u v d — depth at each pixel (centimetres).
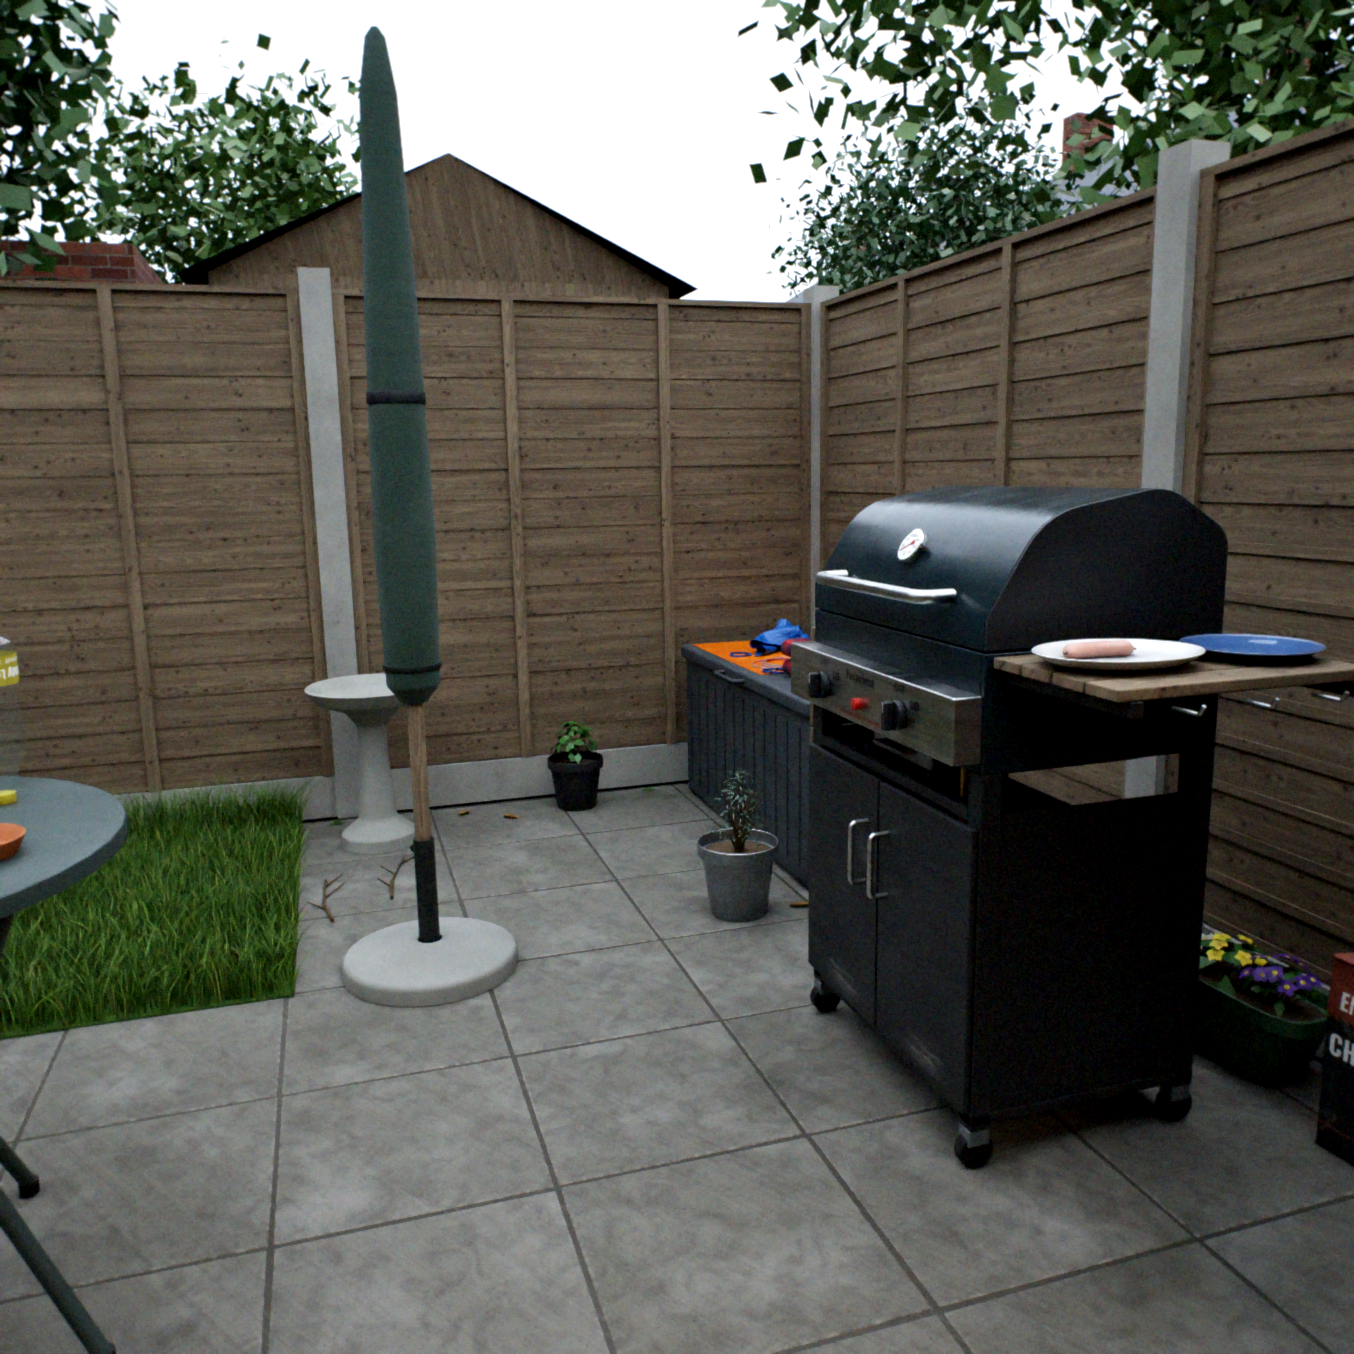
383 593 252.9
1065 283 285.0
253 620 379.5
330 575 380.7
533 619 409.0
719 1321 158.0
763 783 344.6
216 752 382.6
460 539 396.2
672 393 411.0
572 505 406.5
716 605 430.0
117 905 293.7
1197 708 188.6
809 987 260.0
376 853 357.2
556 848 359.8
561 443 401.5
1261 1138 198.5
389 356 242.7
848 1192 186.2
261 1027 245.3
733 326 413.9
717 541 425.8
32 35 543.6
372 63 234.8
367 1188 189.1
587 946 284.9
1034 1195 184.2
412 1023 246.2
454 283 443.6
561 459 402.4
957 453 338.8
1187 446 247.1
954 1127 203.9
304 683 387.7
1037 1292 162.6
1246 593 236.4
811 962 245.5
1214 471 242.5
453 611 399.6
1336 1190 183.7
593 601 414.8
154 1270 170.4
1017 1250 171.4
